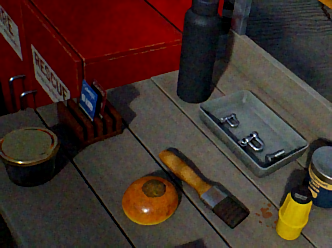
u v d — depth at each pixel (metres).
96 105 0.789
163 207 0.685
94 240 0.639
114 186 0.724
